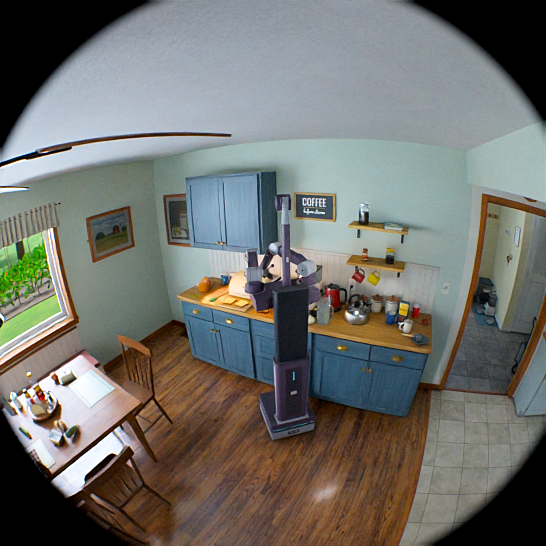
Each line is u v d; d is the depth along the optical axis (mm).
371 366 2214
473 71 356
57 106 441
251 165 2704
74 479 1391
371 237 2442
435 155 1919
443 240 2143
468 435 1901
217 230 2762
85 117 654
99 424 1387
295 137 2256
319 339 2349
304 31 355
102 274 2877
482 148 1263
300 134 2043
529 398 1727
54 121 546
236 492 1686
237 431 2324
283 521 1429
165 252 3698
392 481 1669
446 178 1947
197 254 3431
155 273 3691
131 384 2221
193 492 1639
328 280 2768
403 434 2135
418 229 2220
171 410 2516
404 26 272
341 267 2661
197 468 1883
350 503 1540
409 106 845
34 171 1267
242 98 877
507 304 3326
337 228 2557
